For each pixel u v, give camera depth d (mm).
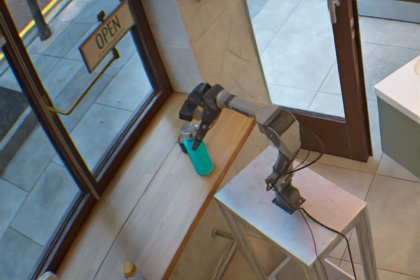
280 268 2358
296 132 1518
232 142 1987
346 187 2877
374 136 3138
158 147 1975
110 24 1561
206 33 2083
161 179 1859
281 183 1693
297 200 1763
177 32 1949
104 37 1544
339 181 2907
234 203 1800
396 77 2756
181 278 2132
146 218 1731
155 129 2047
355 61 2490
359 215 1790
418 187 2867
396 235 2655
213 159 1927
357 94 2621
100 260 1594
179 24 1915
